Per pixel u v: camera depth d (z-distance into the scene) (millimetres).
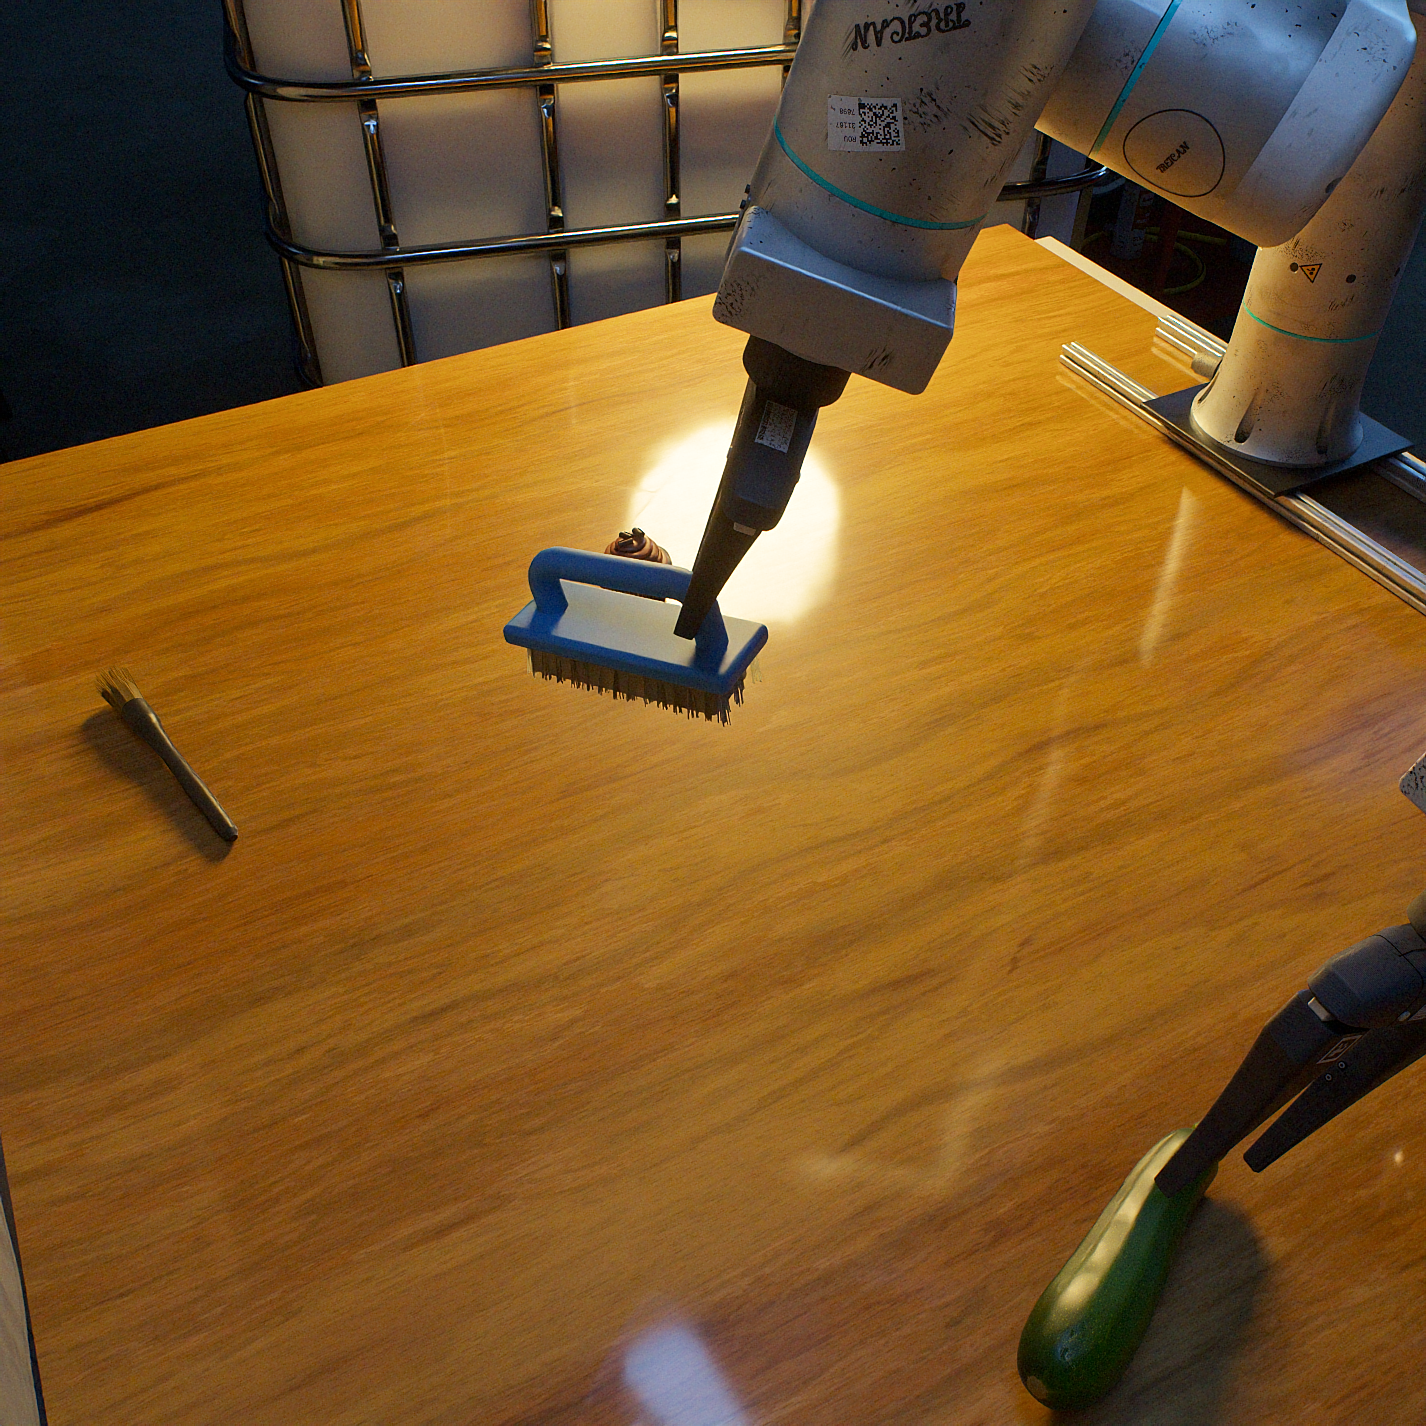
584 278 1876
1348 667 1102
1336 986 575
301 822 975
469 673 1093
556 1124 801
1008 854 955
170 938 899
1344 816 983
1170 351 1483
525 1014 857
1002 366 1458
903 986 873
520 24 1638
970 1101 813
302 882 934
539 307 1887
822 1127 800
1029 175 1938
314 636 1126
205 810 968
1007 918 914
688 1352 706
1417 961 583
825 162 524
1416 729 1049
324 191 1729
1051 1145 792
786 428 618
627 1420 681
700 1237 751
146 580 1180
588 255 1855
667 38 1678
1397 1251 747
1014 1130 799
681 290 1908
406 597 1164
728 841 963
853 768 1016
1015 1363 702
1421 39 1029
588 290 1889
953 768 1017
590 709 1062
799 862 949
